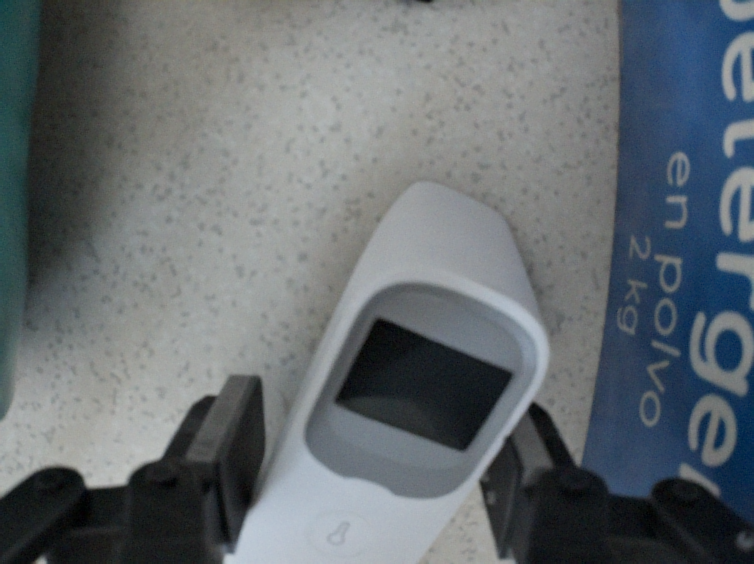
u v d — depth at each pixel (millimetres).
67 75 124
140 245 131
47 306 131
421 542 106
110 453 136
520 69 134
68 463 136
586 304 142
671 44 109
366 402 97
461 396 96
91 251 130
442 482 101
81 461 136
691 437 98
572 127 136
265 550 107
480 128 135
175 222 131
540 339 91
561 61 134
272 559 108
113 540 75
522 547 84
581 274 141
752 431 80
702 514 69
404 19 130
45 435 134
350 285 98
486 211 120
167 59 126
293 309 136
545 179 137
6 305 91
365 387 96
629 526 76
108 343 133
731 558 59
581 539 68
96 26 123
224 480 90
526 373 94
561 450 99
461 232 103
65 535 70
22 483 75
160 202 130
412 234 98
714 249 96
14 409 133
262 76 129
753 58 81
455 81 133
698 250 102
